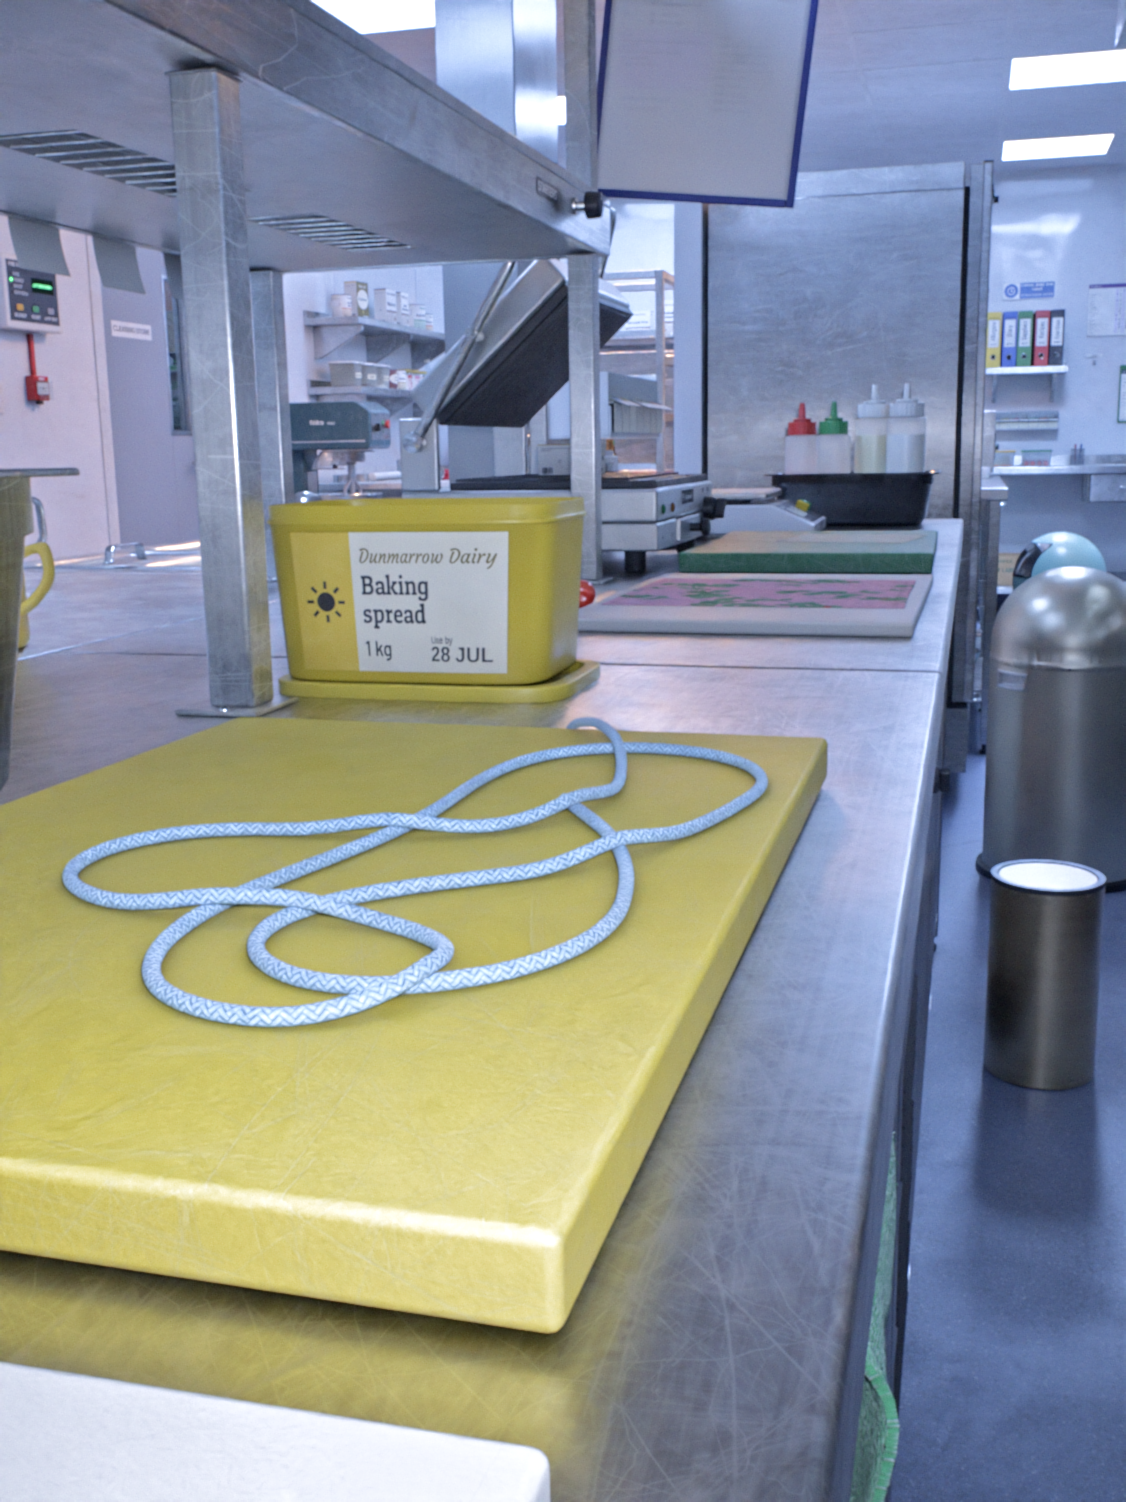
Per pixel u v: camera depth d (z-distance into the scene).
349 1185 0.270
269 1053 0.330
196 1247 0.272
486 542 0.901
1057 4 5.372
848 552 1.738
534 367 1.954
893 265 4.046
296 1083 0.314
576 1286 0.263
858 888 0.521
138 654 1.176
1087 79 6.514
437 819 0.507
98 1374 0.253
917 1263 1.925
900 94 6.720
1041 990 2.396
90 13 0.725
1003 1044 2.454
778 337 4.164
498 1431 0.236
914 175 3.986
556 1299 0.254
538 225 1.428
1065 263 8.715
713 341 4.214
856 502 2.751
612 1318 0.266
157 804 0.567
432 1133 0.290
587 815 0.521
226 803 0.566
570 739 0.678
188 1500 0.205
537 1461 0.212
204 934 0.412
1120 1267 1.908
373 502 1.050
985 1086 2.449
